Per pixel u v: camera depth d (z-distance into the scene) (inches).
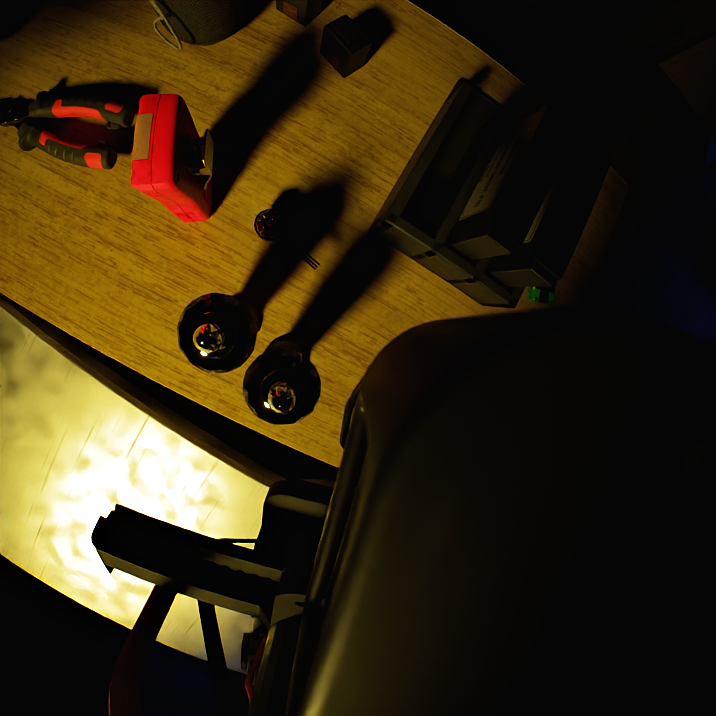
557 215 9.64
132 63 10.41
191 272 12.44
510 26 47.73
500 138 11.36
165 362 12.80
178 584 3.24
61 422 14.67
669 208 60.44
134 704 2.22
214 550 3.20
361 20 11.73
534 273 10.03
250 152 12.06
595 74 52.15
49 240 11.06
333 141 12.54
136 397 16.17
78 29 9.53
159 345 12.65
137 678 2.63
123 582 16.62
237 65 11.28
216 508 16.91
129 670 2.63
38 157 10.33
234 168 12.06
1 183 10.14
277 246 12.88
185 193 8.64
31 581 48.30
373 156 12.92
